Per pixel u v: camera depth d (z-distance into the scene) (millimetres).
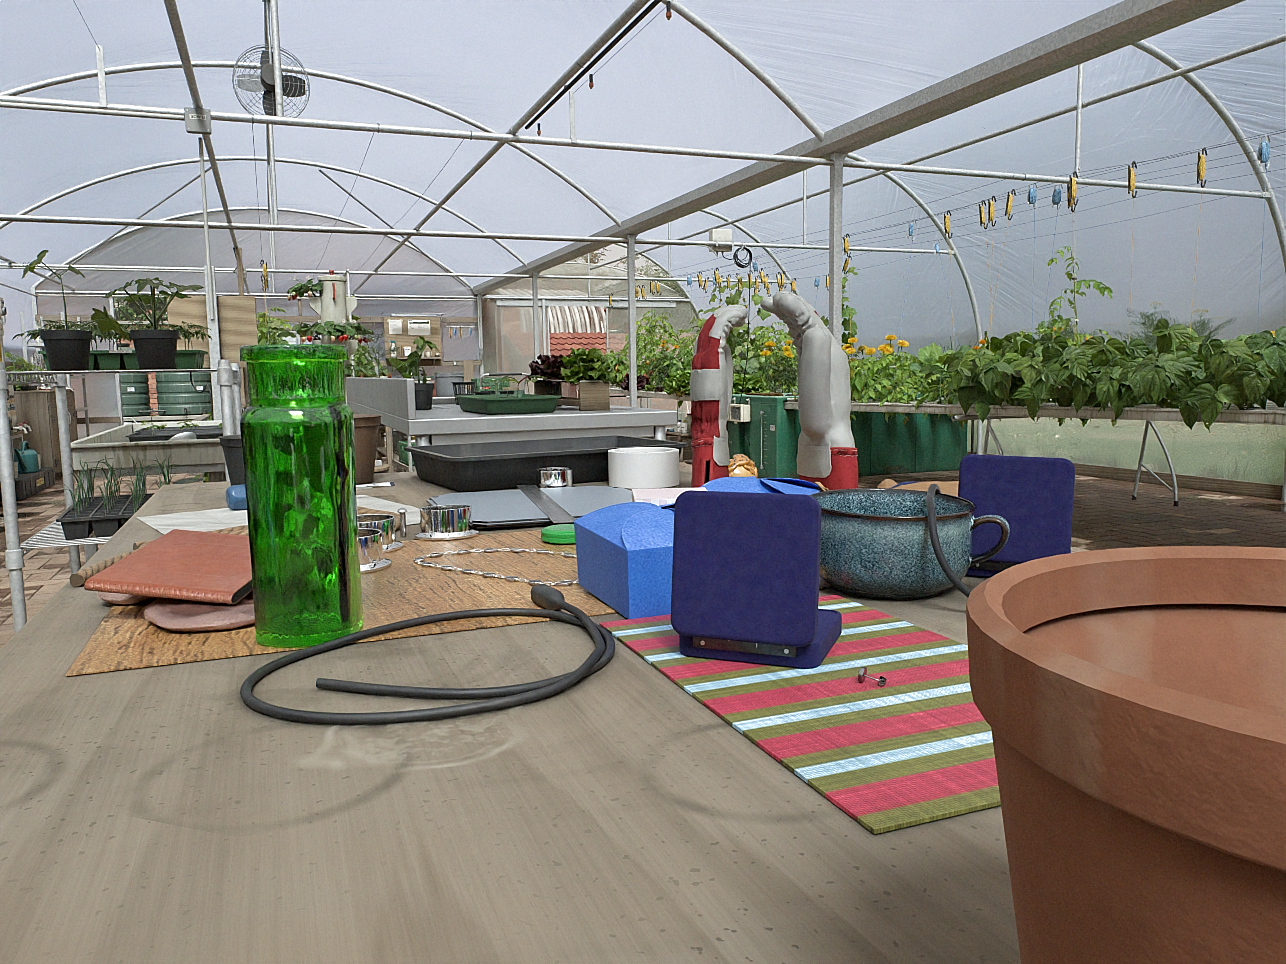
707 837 325
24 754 407
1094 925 138
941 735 406
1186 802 117
